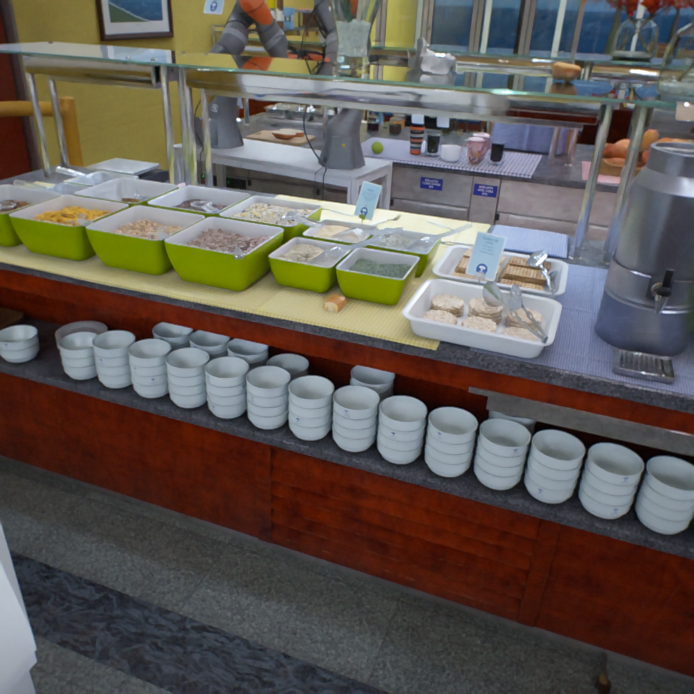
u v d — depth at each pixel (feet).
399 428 5.701
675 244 4.720
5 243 6.709
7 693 3.145
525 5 23.788
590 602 5.860
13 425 7.839
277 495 6.704
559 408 5.108
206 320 6.028
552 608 6.050
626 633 5.866
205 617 6.327
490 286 5.463
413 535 6.266
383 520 6.344
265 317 5.648
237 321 5.902
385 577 6.651
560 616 6.057
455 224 8.007
